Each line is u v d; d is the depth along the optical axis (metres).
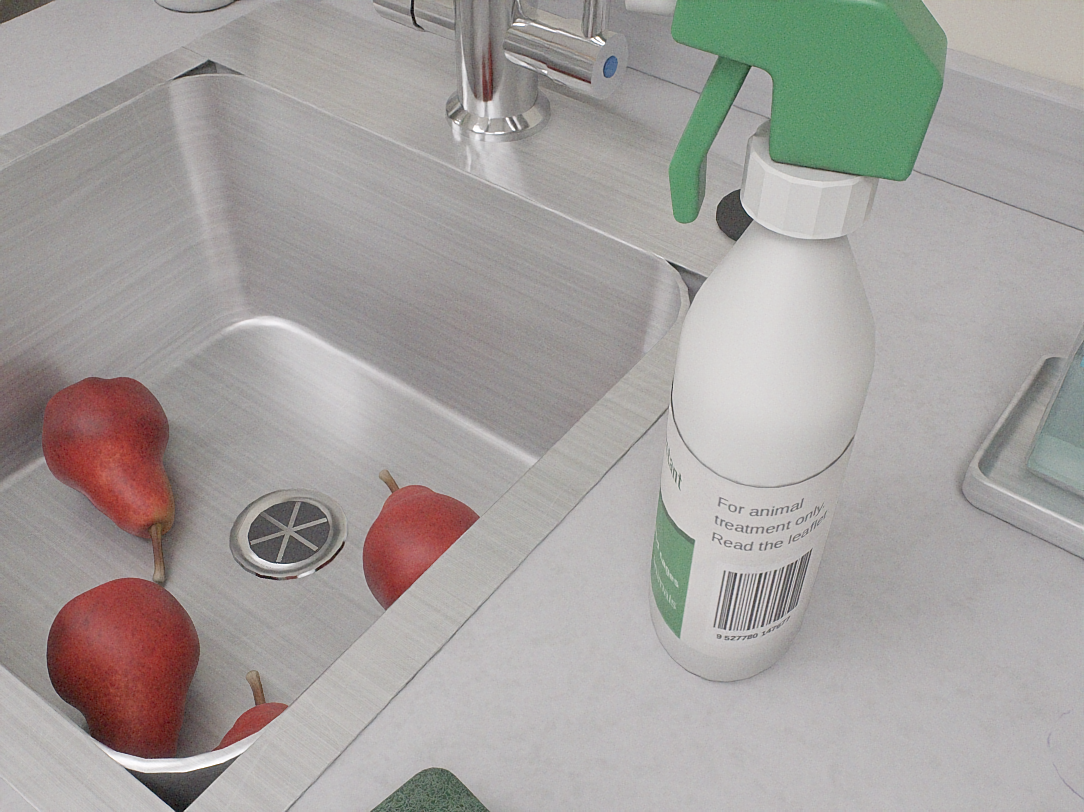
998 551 0.419
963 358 0.491
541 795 0.352
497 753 0.362
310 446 0.678
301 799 0.351
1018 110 0.538
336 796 0.352
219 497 0.650
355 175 0.638
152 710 0.512
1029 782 0.356
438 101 0.632
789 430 0.296
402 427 0.689
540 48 0.561
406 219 0.631
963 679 0.382
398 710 0.373
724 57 0.258
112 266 0.662
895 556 0.417
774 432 0.296
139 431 0.618
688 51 0.630
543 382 0.633
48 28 0.691
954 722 0.371
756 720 0.371
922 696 0.377
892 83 0.251
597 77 0.554
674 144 0.603
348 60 0.663
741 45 0.255
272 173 0.682
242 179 0.691
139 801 0.349
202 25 0.695
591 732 0.367
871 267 0.534
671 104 0.634
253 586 0.608
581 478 0.440
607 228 0.552
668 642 0.380
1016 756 0.362
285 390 0.711
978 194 0.576
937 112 0.563
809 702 0.375
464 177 0.587
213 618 0.594
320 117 0.630
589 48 0.547
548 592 0.405
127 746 0.505
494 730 0.368
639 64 0.654
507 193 0.574
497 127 0.601
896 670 0.384
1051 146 0.539
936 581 0.409
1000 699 0.377
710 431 0.306
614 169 0.587
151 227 0.674
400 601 0.400
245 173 0.689
